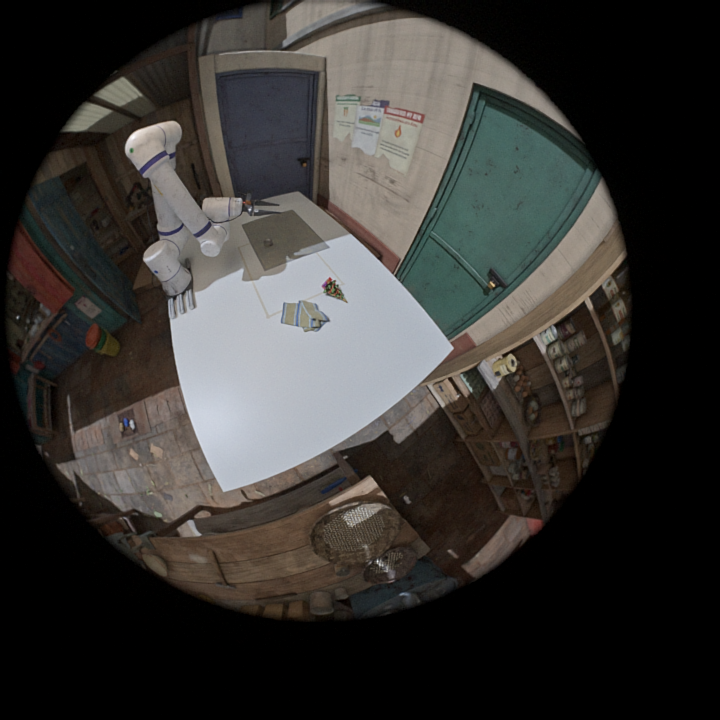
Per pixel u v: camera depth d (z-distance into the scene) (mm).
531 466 332
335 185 1741
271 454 554
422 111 582
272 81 755
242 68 522
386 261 1642
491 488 677
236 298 915
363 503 414
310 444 586
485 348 868
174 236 755
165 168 389
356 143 1176
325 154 1575
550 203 310
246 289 948
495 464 703
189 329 803
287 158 1560
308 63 650
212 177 1156
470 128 458
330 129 1287
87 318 1060
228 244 1147
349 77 699
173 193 470
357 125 1035
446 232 1033
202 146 888
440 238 1095
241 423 608
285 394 687
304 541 336
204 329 810
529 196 408
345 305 925
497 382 682
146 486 678
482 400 927
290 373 735
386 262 1648
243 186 1589
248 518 655
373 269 1072
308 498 793
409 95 548
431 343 831
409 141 811
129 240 1954
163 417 1120
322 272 1034
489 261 826
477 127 419
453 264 1097
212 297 911
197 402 627
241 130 1079
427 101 502
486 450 815
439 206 969
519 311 687
